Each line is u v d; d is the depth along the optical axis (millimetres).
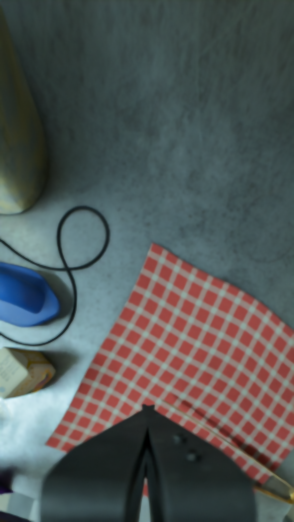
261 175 363
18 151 318
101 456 88
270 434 428
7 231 390
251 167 362
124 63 355
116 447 94
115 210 378
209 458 87
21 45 359
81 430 442
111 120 361
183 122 358
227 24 348
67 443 447
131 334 409
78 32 355
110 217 381
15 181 332
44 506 74
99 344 415
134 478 88
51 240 390
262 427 427
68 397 433
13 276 333
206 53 351
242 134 358
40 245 392
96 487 75
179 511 72
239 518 72
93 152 367
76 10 353
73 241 389
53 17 355
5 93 291
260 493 449
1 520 469
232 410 424
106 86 358
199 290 393
